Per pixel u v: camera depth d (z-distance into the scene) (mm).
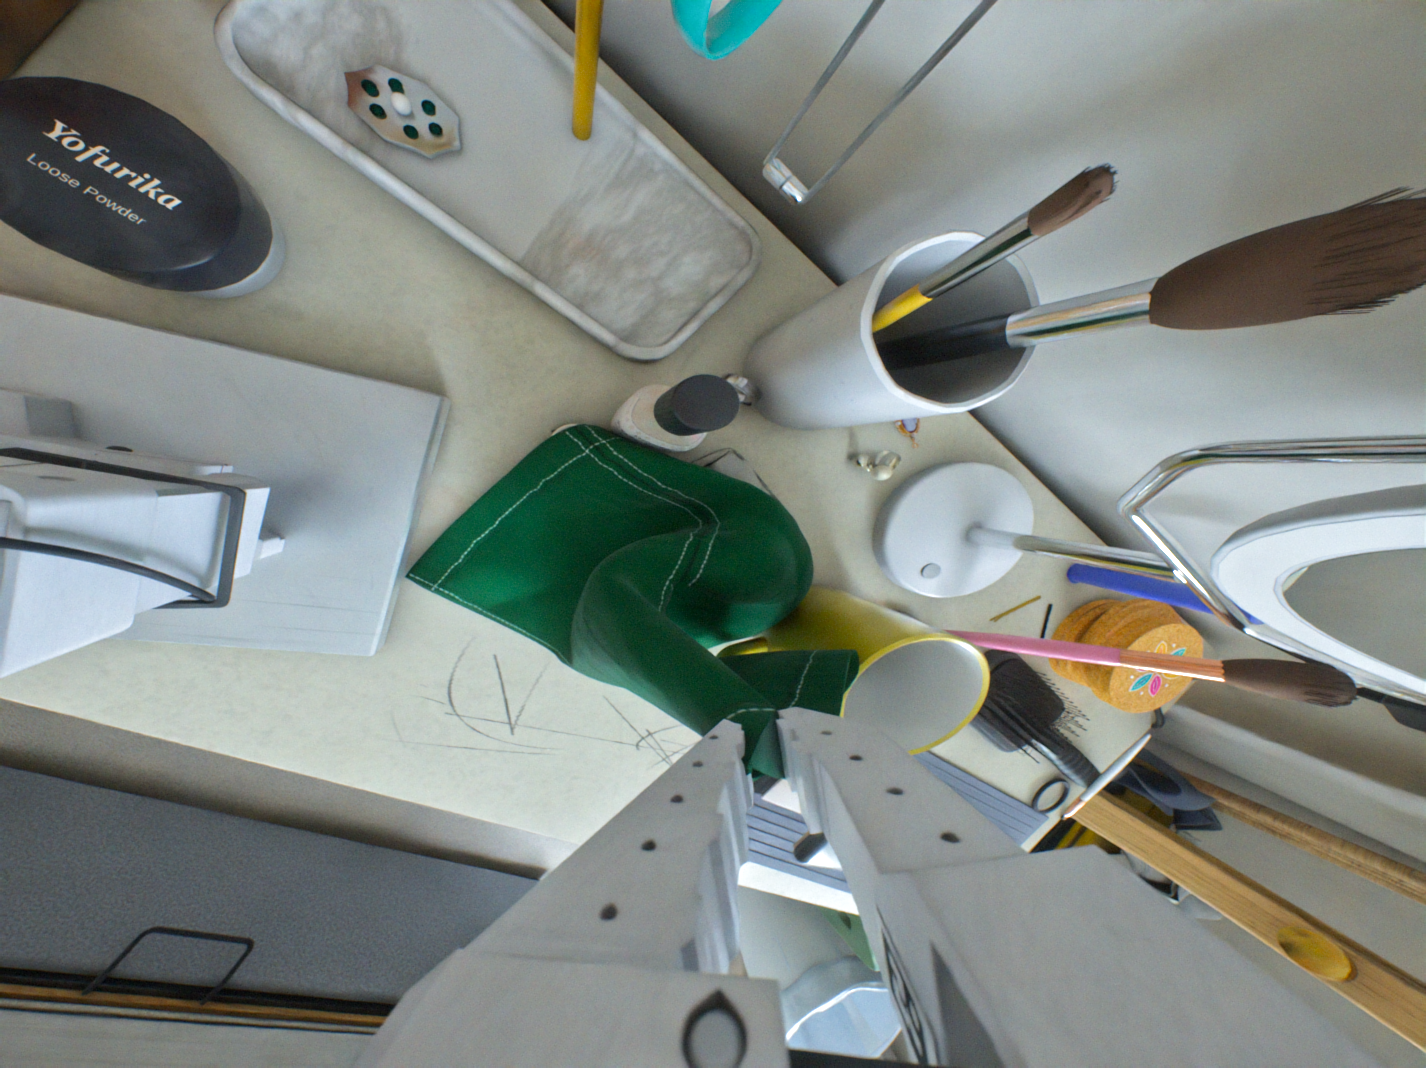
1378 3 94
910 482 275
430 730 239
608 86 191
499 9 168
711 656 113
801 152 195
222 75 161
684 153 205
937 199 182
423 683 232
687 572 171
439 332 197
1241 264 109
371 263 185
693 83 192
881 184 189
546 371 212
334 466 186
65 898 675
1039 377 241
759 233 222
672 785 68
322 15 159
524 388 211
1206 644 414
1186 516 284
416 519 207
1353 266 97
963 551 283
